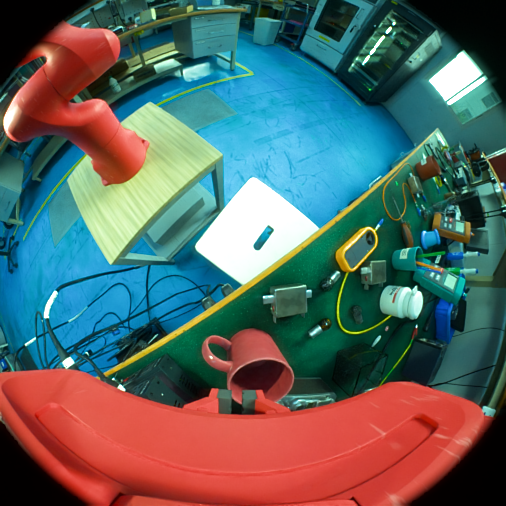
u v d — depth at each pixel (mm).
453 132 623
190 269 926
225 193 979
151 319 873
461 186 376
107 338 812
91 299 816
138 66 790
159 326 852
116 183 358
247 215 530
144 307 873
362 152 1167
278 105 1090
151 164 378
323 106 1163
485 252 170
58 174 798
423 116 928
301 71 1205
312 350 267
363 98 1317
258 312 260
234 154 1004
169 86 987
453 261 337
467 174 404
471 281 284
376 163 1184
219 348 249
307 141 1087
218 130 1005
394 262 296
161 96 970
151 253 902
